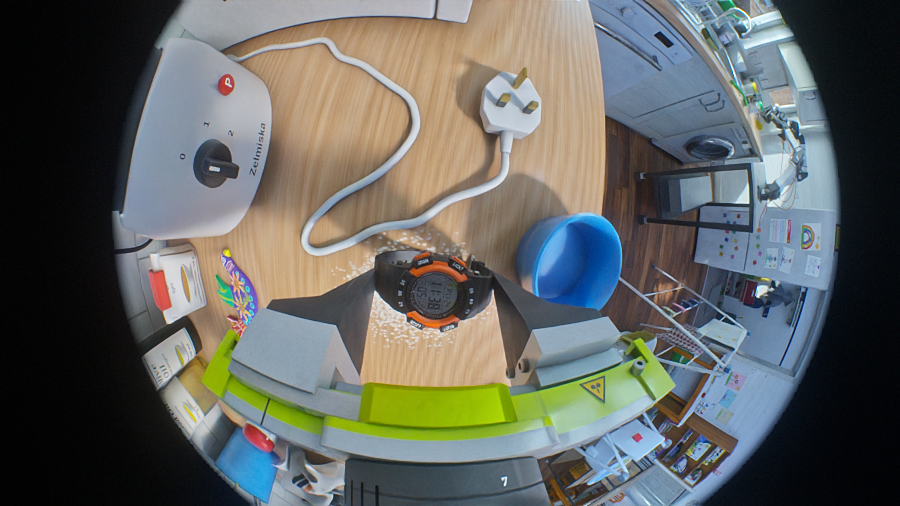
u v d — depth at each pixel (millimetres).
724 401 711
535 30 188
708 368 1044
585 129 203
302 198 153
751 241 887
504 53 183
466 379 189
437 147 175
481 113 166
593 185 207
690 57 409
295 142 148
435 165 175
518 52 185
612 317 1346
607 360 69
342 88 154
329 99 152
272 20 98
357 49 154
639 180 1276
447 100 174
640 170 1340
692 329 831
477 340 189
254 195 130
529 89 165
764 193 442
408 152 170
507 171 174
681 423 968
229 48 103
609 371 64
